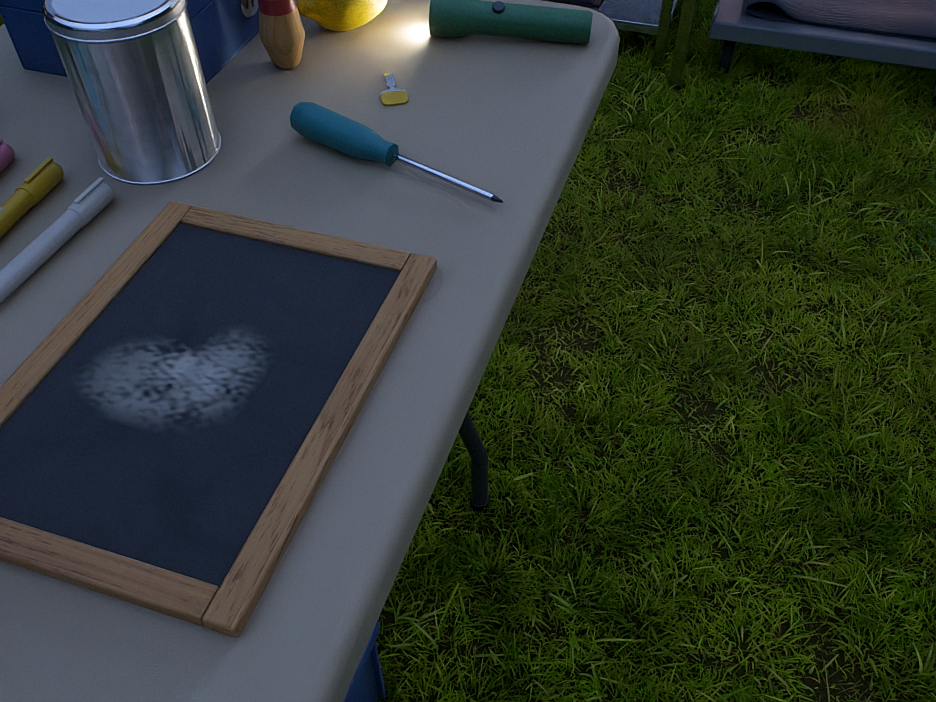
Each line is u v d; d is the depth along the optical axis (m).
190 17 0.778
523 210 0.693
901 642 1.207
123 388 0.562
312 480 0.508
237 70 0.843
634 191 1.921
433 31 0.866
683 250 1.758
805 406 1.508
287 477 0.510
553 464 1.405
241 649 0.452
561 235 1.793
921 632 1.220
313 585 0.475
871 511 1.364
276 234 0.659
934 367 1.554
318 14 0.852
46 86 0.826
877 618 1.247
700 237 1.812
